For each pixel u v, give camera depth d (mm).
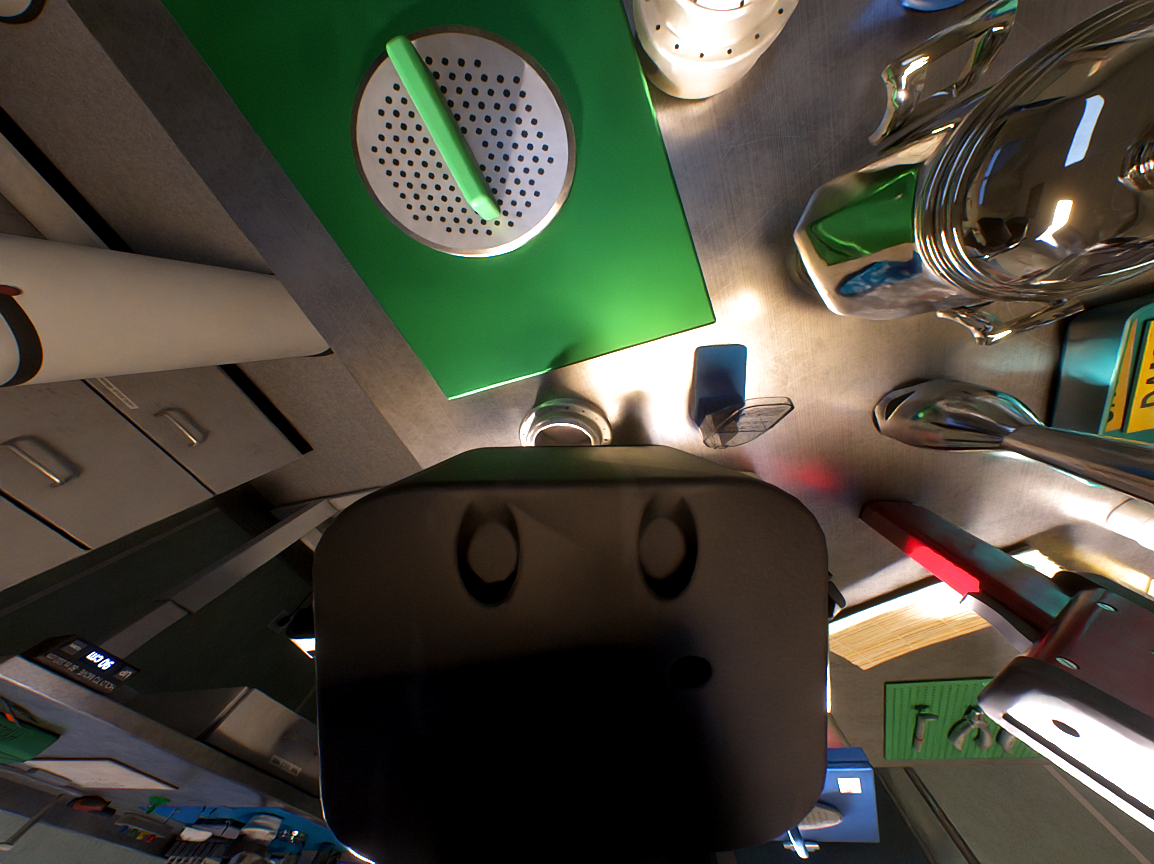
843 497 268
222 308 741
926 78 152
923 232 104
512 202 167
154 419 879
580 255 181
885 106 158
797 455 252
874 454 247
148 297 621
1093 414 198
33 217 889
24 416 692
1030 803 1045
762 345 214
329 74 152
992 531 274
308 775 819
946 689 385
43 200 867
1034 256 95
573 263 183
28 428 692
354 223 181
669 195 166
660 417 244
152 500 822
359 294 216
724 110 162
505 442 263
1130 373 205
